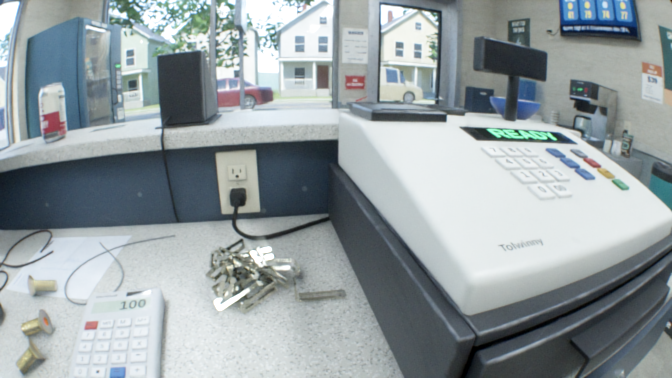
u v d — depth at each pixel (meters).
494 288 0.179
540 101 2.588
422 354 0.208
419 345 0.214
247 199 0.550
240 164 0.530
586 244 0.201
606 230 0.217
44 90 0.439
